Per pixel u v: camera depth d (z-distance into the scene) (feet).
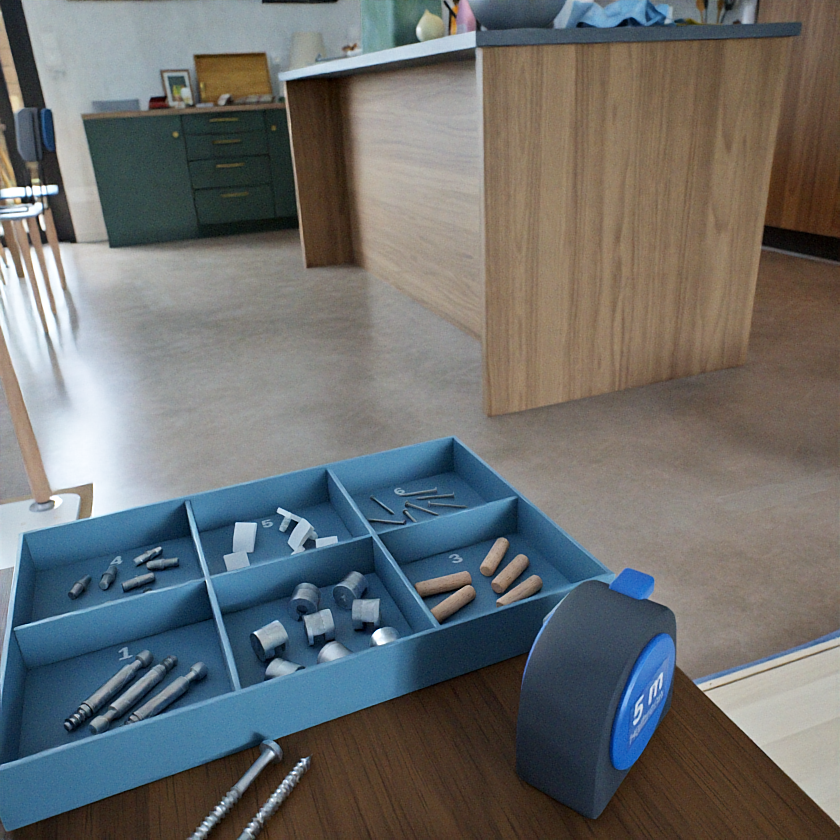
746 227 6.749
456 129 7.961
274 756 0.976
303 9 16.109
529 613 1.125
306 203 12.187
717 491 5.141
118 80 15.369
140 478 5.747
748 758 0.957
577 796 0.872
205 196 15.421
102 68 15.195
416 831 0.886
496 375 6.371
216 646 1.185
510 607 1.106
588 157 5.940
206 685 1.107
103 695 1.073
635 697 0.858
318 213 12.314
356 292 10.866
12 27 14.699
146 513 1.444
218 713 0.968
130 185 14.853
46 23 14.598
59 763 0.903
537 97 5.611
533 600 1.119
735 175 6.503
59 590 1.345
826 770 2.955
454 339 8.580
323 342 8.719
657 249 6.492
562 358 6.550
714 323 7.023
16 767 0.882
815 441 5.765
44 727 1.046
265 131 15.380
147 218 15.181
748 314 7.133
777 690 3.351
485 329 6.180
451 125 8.061
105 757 0.925
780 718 3.204
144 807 0.934
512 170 5.751
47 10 14.529
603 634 0.871
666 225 6.435
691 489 5.184
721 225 6.643
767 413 6.285
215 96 15.891
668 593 4.146
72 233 16.113
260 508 1.536
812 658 3.523
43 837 0.902
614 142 5.974
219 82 15.887
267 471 5.751
